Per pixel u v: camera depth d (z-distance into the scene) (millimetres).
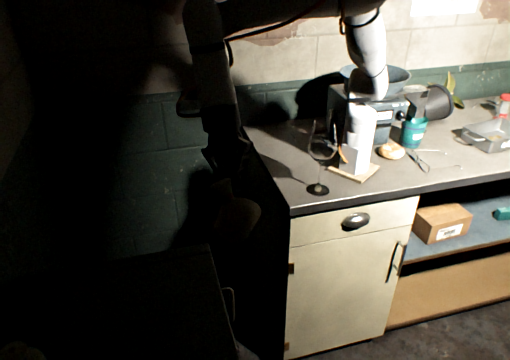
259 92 1565
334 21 1497
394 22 1565
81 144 1480
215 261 1971
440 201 1685
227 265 2008
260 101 1586
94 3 1255
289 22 752
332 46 1547
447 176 1284
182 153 1613
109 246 1753
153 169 1615
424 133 1554
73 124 1434
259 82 1543
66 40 1288
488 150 1407
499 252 2095
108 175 1575
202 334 785
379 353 1717
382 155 1385
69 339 776
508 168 1327
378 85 1077
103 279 909
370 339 1775
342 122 1400
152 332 789
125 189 1628
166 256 972
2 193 946
